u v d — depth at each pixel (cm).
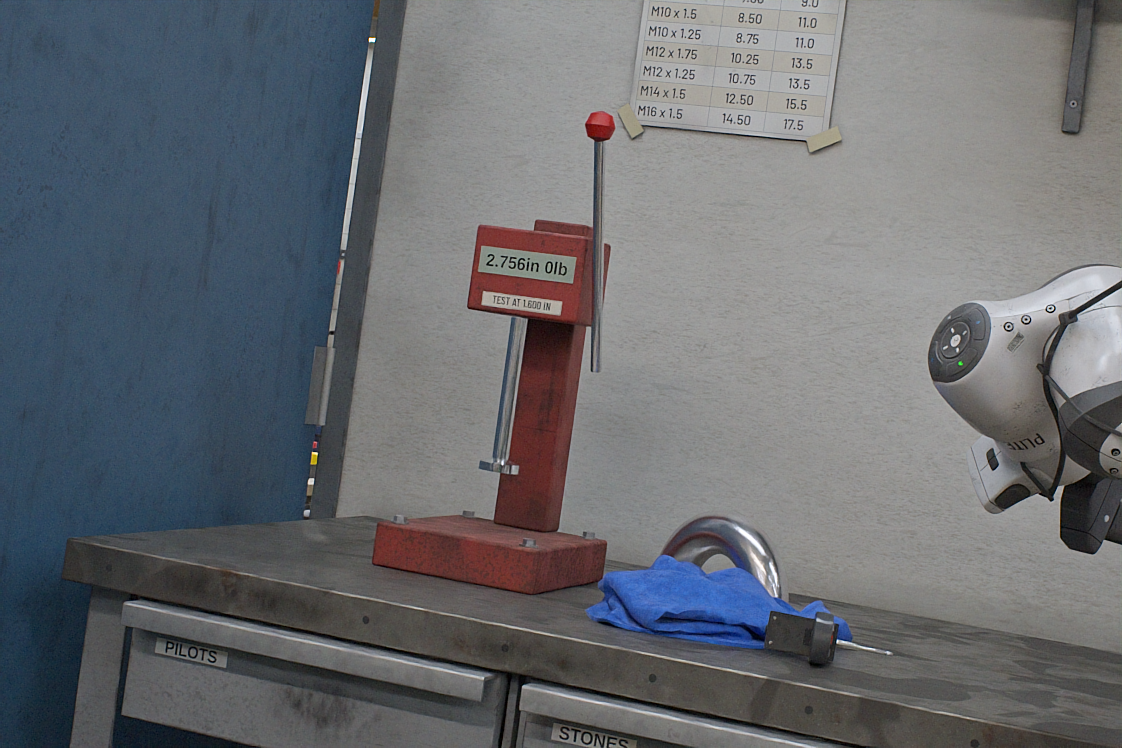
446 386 266.9
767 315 251.5
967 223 243.1
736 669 176.4
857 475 246.4
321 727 191.6
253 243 249.2
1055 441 155.6
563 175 262.3
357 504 270.7
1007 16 242.5
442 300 267.7
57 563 217.2
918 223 245.2
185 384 238.0
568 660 181.6
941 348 153.0
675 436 255.0
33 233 205.1
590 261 220.1
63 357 213.1
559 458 229.1
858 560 245.8
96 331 218.5
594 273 217.9
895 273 245.9
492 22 267.1
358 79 270.8
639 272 257.9
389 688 189.2
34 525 212.1
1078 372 145.7
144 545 203.8
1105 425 142.4
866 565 245.4
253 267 250.0
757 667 179.4
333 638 191.6
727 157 254.4
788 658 188.2
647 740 179.8
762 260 252.1
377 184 271.2
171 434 236.4
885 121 247.3
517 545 209.6
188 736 249.9
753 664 181.0
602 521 258.0
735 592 195.2
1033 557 238.3
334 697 191.2
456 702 186.7
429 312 268.3
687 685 177.5
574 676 181.3
